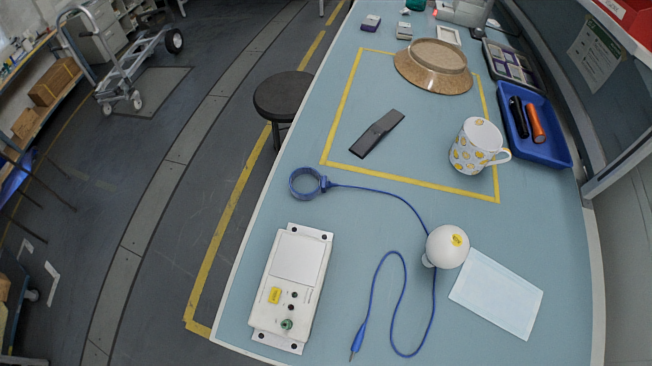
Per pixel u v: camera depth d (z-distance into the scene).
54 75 1.487
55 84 1.533
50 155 1.468
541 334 0.310
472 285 0.360
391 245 0.400
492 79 0.634
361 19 0.777
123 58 1.651
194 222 1.226
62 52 1.782
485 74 0.644
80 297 0.951
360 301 0.356
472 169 0.446
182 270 1.097
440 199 0.441
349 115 0.538
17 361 0.468
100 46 1.980
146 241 1.157
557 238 0.396
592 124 0.438
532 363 0.286
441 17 0.803
